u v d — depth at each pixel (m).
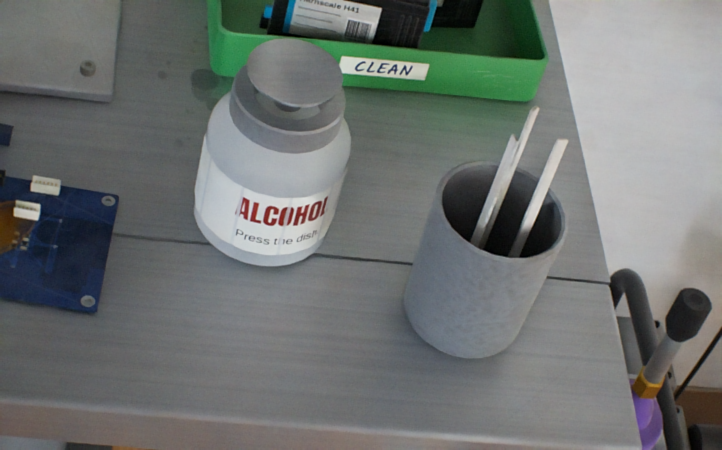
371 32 0.814
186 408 0.663
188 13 0.845
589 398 0.716
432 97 0.840
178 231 0.733
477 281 0.672
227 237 0.716
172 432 0.669
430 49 0.862
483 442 0.688
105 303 0.693
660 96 1.439
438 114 0.831
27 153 0.746
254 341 0.697
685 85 1.429
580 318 0.750
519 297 0.684
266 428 0.670
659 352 0.765
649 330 1.316
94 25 0.810
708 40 1.387
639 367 1.353
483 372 0.713
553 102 0.860
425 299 0.701
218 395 0.671
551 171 0.654
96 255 0.708
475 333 0.699
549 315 0.747
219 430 0.669
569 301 0.756
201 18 0.845
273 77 0.678
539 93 0.863
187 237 0.731
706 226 1.584
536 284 0.685
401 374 0.702
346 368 0.697
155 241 0.725
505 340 0.713
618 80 1.420
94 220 0.722
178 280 0.712
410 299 0.716
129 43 0.818
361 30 0.813
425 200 0.783
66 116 0.770
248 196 0.692
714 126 1.473
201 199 0.721
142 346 0.681
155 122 0.780
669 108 1.451
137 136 0.771
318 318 0.714
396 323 0.722
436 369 0.708
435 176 0.797
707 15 1.364
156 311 0.696
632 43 1.386
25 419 0.656
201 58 0.822
